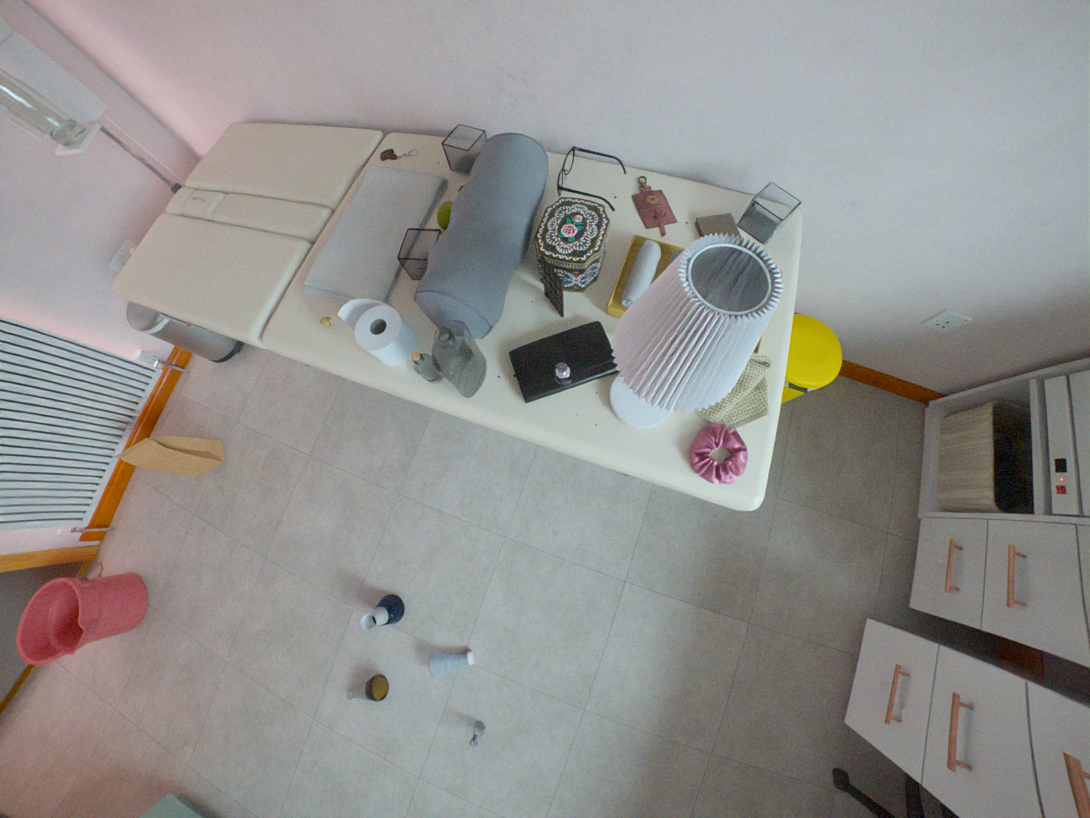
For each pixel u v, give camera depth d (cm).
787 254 69.0
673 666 107.6
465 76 72.5
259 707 113.0
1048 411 78.6
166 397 151.4
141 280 84.7
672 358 33.3
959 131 48.6
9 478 99.6
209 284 80.9
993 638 98.2
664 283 30.7
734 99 59.6
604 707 106.1
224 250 83.7
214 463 137.6
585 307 69.3
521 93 72.9
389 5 60.9
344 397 143.5
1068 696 57.9
